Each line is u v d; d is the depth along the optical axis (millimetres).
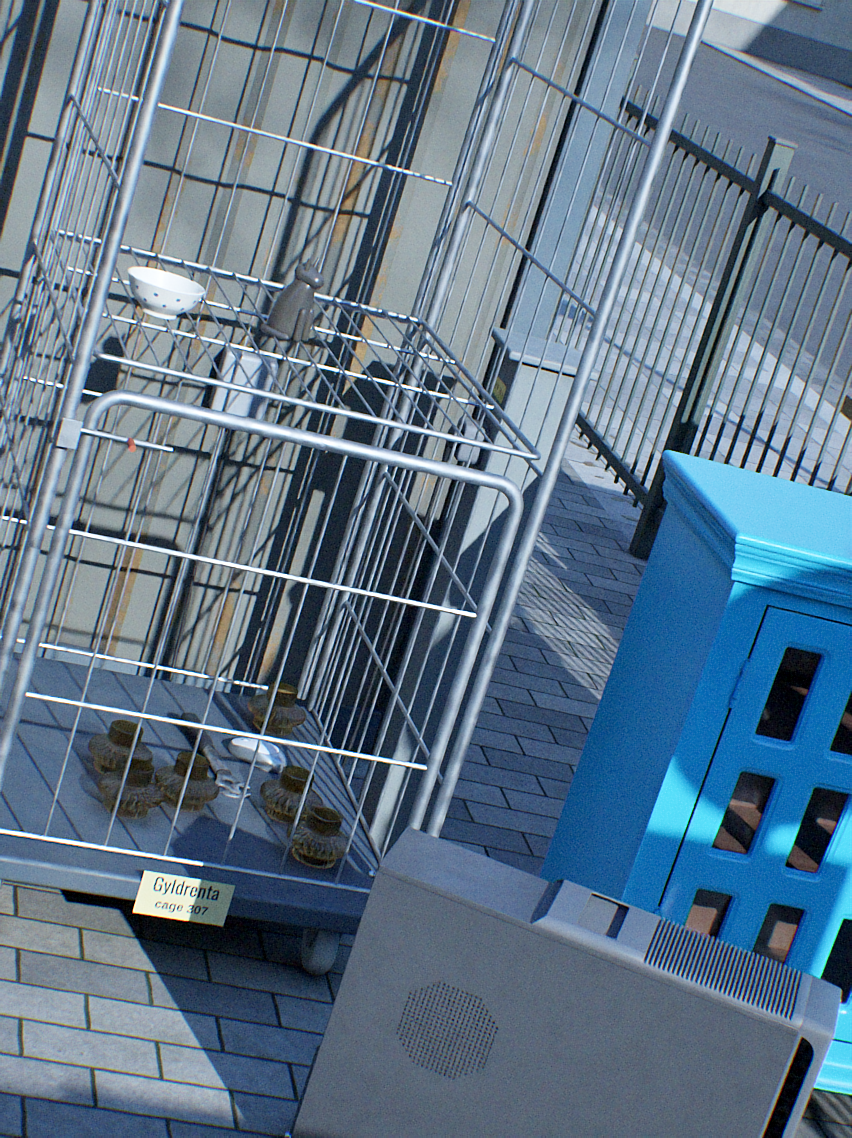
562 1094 3038
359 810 3521
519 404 3920
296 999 3635
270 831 3758
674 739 3444
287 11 4122
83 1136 3109
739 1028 2961
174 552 3306
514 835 4503
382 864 3031
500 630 3460
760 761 3466
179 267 3958
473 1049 3222
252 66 4156
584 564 6428
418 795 3532
